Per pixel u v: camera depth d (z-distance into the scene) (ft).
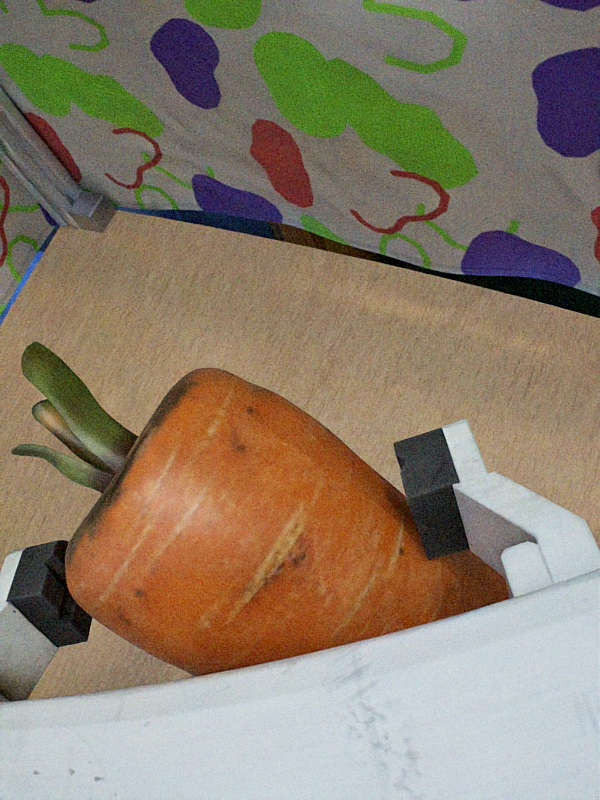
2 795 0.235
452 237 1.368
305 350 1.516
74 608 0.419
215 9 1.016
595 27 0.765
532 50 0.866
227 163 1.519
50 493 1.546
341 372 1.468
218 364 1.565
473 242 1.366
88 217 1.801
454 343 1.422
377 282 1.540
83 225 1.873
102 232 1.870
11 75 1.430
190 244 1.754
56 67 1.357
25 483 1.580
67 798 0.228
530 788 0.179
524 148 1.072
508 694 0.210
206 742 0.236
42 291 1.847
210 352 1.586
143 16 1.115
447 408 1.364
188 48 1.166
